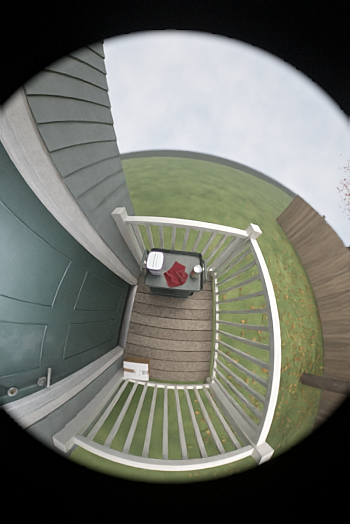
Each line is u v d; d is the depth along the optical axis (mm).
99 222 516
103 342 642
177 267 765
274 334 292
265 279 465
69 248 389
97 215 489
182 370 775
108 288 801
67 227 337
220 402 321
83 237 422
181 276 707
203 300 1263
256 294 528
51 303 270
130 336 982
